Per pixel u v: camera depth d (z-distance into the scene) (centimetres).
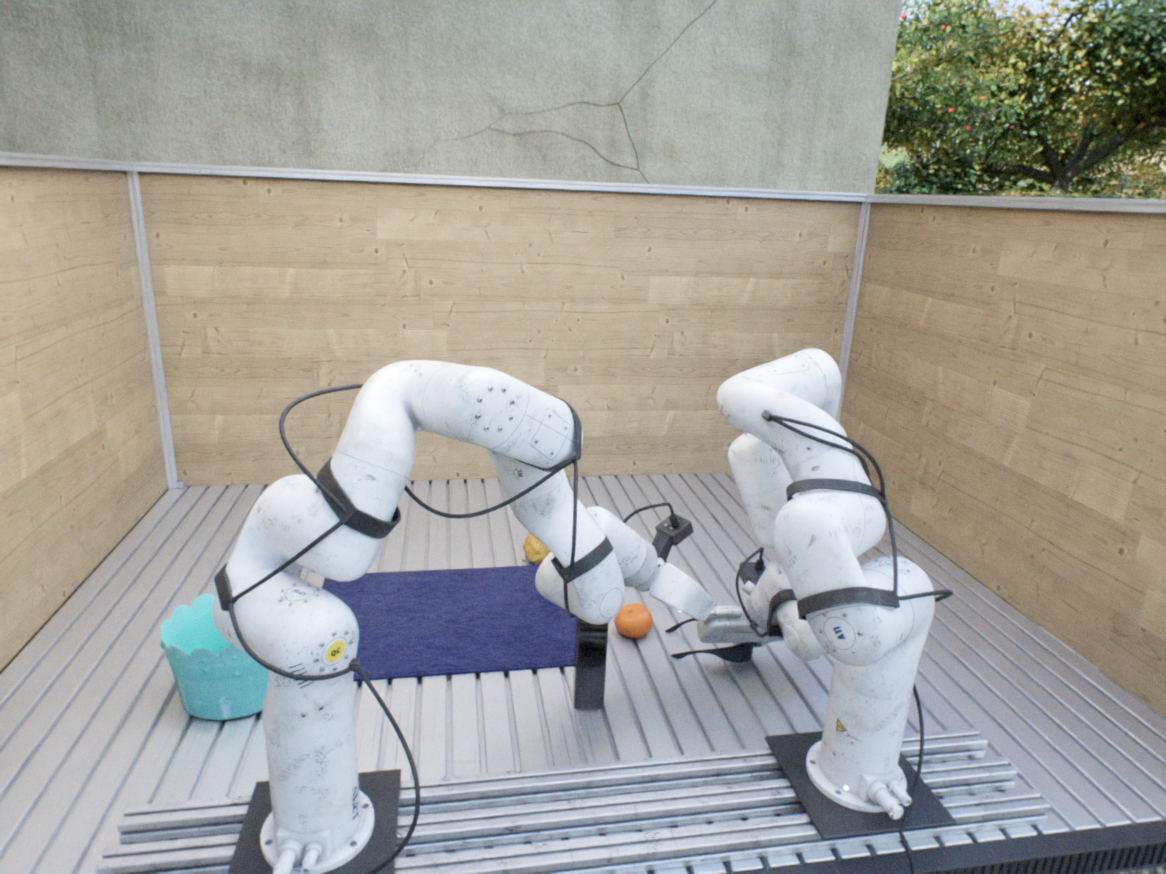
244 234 179.3
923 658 133.8
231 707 110.5
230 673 108.7
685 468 217.6
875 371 201.0
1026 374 148.5
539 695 121.6
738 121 210.6
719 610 120.7
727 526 184.1
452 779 98.0
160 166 170.8
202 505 183.7
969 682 127.6
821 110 214.3
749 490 107.6
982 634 142.2
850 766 95.4
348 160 194.0
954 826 96.2
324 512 79.0
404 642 131.5
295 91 187.0
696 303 203.4
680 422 213.0
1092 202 130.5
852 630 83.6
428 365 87.3
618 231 194.1
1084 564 135.5
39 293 133.2
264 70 184.3
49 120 178.7
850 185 222.6
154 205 174.3
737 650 129.0
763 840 91.1
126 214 169.8
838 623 84.6
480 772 103.6
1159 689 121.4
